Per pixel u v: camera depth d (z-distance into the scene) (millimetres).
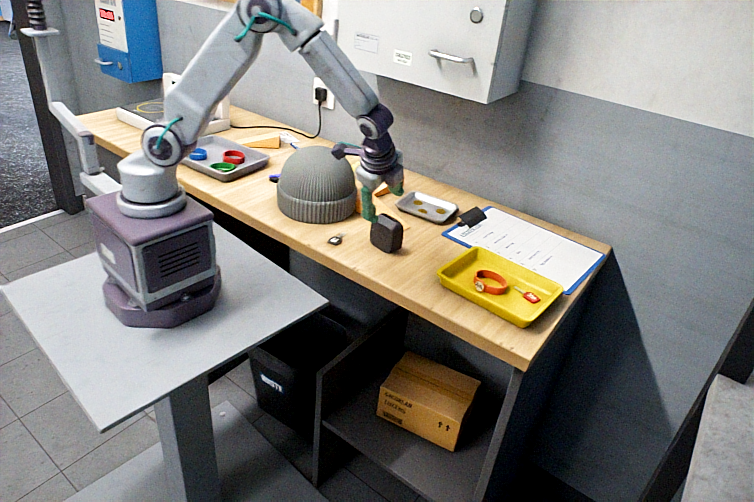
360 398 1544
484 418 1519
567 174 1253
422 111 1439
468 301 1005
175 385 887
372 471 1689
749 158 1014
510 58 1145
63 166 2764
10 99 4515
